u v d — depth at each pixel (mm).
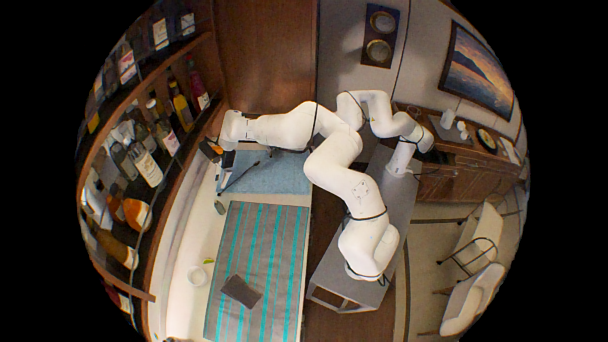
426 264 1616
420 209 1991
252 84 962
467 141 1381
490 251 1066
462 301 829
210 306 683
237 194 1030
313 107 500
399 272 1600
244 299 692
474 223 1568
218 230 906
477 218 1858
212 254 833
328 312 1421
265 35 754
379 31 1087
